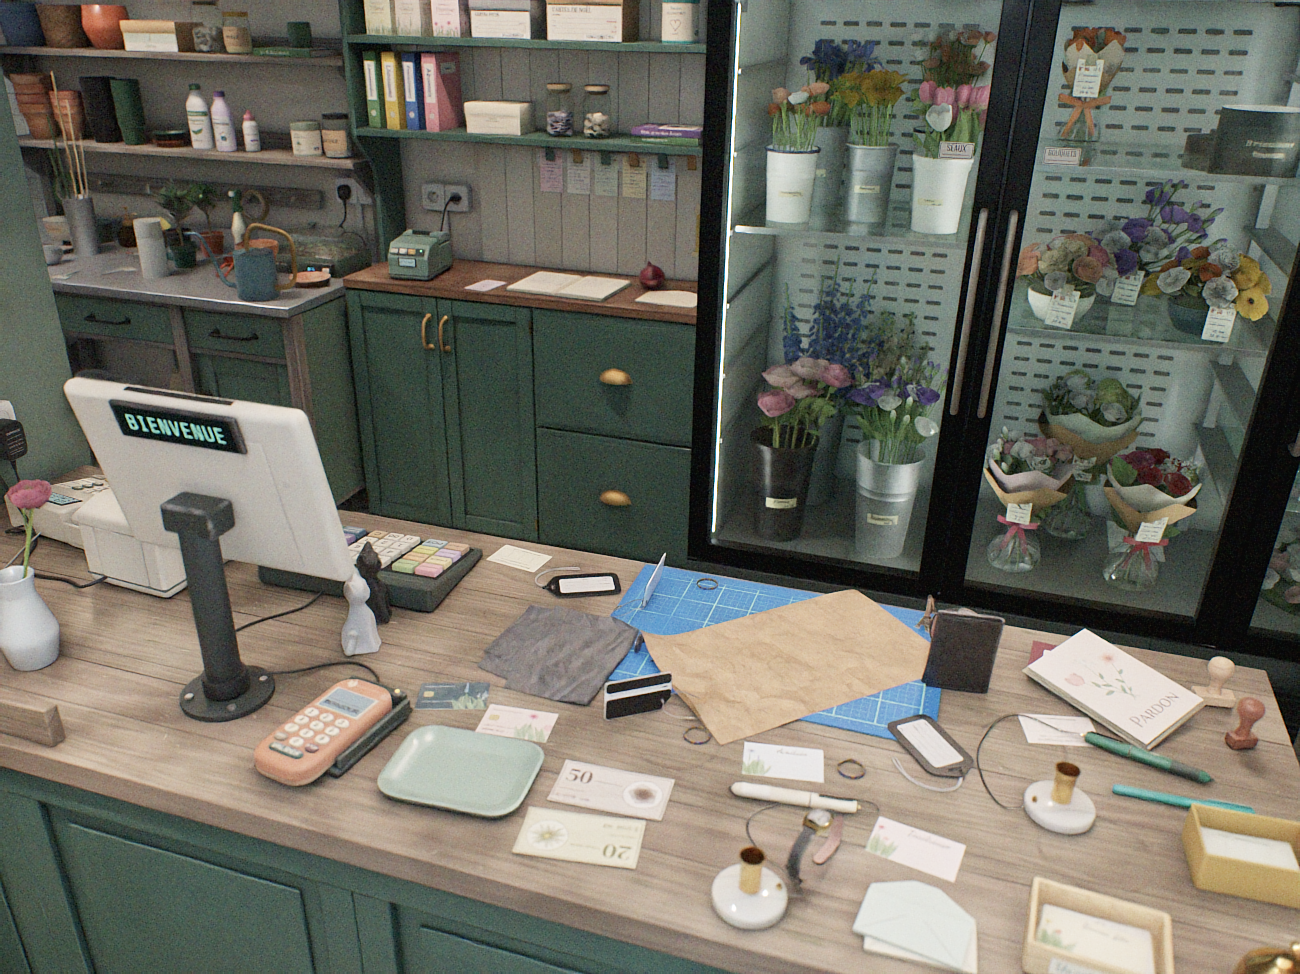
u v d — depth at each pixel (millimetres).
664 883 1026
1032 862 1058
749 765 1185
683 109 3098
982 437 2439
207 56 3304
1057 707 1293
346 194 3528
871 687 1317
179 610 1464
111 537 1469
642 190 3231
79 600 1484
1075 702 1283
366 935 1152
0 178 1687
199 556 1184
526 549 1641
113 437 1191
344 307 3377
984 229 2206
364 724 1190
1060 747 1223
